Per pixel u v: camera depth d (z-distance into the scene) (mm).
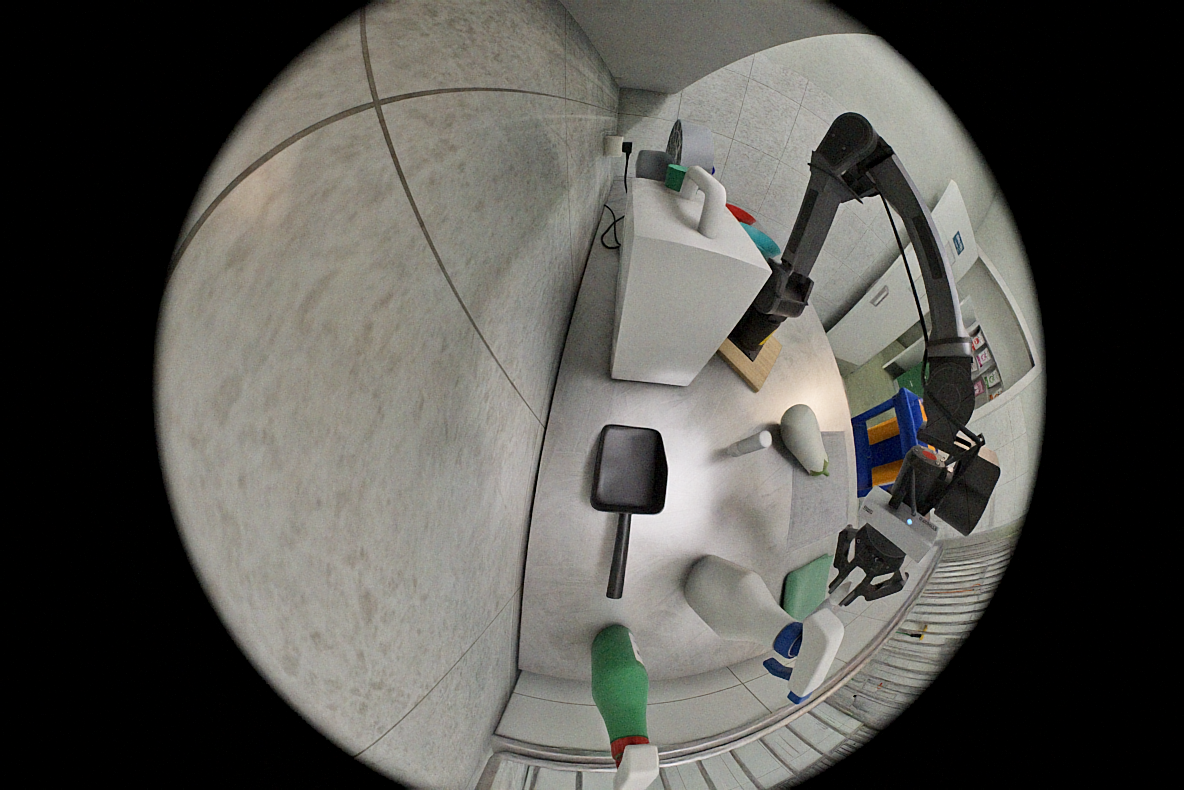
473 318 119
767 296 270
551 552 255
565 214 251
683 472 307
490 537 156
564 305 359
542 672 149
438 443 98
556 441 322
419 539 72
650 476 303
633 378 344
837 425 335
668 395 356
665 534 269
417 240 59
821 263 824
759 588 129
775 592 203
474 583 116
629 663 116
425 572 68
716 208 124
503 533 186
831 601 92
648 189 189
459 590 94
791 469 301
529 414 258
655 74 176
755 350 377
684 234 144
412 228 54
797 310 267
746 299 175
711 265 152
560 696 112
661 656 170
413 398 78
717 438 328
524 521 259
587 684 148
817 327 458
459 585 96
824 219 141
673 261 157
